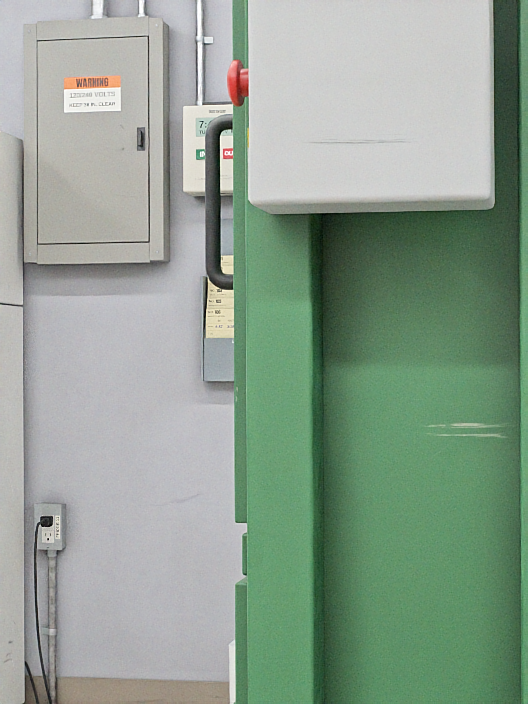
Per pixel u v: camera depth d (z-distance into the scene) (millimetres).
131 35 4175
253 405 1442
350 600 1493
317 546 1456
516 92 1470
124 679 4260
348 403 1495
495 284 1472
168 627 4244
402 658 1484
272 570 1438
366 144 1335
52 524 4249
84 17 4300
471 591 1473
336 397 1497
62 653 4296
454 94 1323
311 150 1344
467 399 1475
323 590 1491
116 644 4269
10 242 4191
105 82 4183
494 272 1472
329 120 1341
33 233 4218
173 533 4244
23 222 4326
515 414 1468
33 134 4220
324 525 1498
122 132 4174
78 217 4193
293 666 1433
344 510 1495
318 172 1342
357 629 1492
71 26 4204
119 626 4268
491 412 1471
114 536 4273
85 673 4284
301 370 1435
